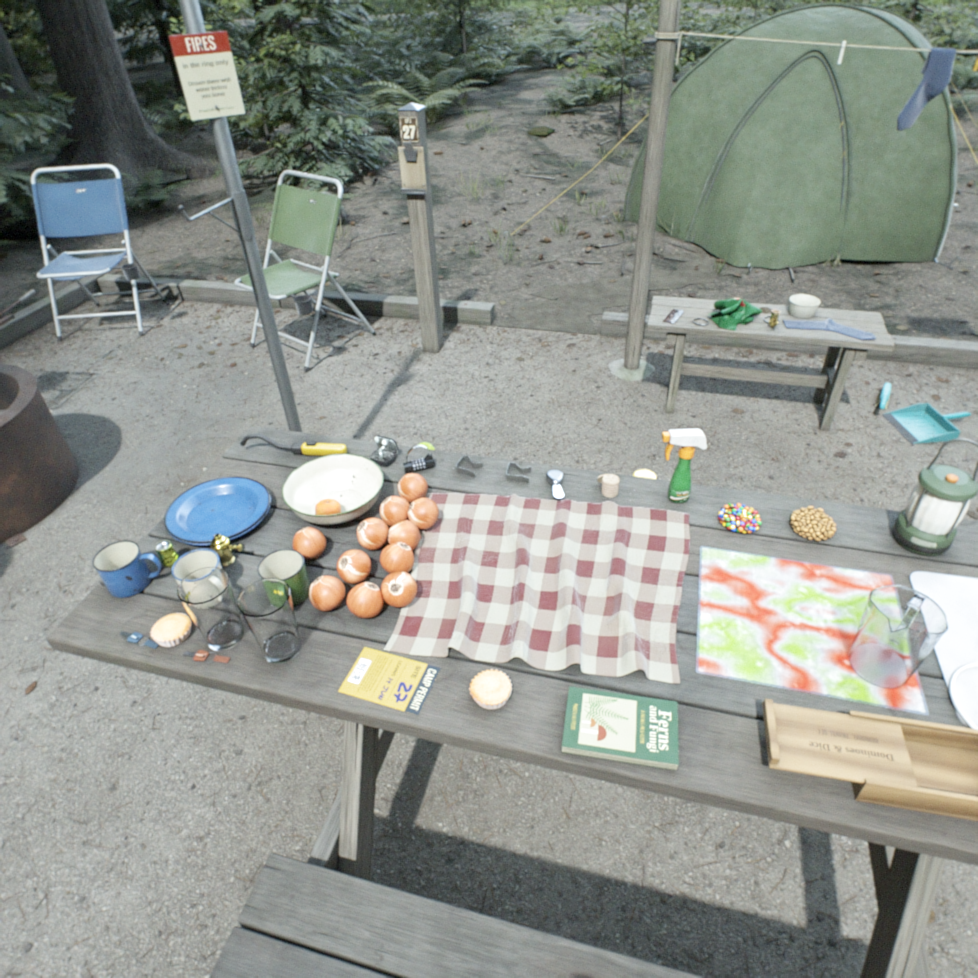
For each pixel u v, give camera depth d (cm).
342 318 417.7
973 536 139.6
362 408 332.4
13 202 483.2
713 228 467.2
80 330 419.1
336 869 131.6
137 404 343.5
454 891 157.9
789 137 453.1
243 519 150.6
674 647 119.9
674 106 484.8
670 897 155.2
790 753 98.4
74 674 211.1
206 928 153.2
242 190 201.4
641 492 154.9
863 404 319.7
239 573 138.6
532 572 135.7
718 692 112.4
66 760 187.6
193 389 353.8
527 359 366.9
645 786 102.2
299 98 638.6
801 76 459.0
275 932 113.7
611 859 162.4
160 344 398.6
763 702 104.8
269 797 177.5
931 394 324.8
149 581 136.7
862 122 437.4
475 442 305.5
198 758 187.1
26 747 191.2
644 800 173.5
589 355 367.5
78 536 263.6
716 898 154.7
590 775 104.5
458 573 135.8
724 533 143.1
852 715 102.6
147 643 124.4
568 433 308.6
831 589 129.4
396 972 108.6
